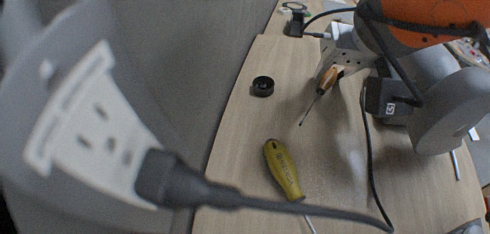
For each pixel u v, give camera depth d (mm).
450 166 290
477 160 1352
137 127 56
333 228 202
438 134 202
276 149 240
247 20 385
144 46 94
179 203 54
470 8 75
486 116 2043
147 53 99
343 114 349
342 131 320
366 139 315
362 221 81
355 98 386
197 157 212
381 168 277
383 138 322
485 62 1241
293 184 214
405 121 332
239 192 65
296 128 310
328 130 317
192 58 175
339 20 808
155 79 115
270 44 481
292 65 429
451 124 183
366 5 162
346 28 242
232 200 61
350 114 352
